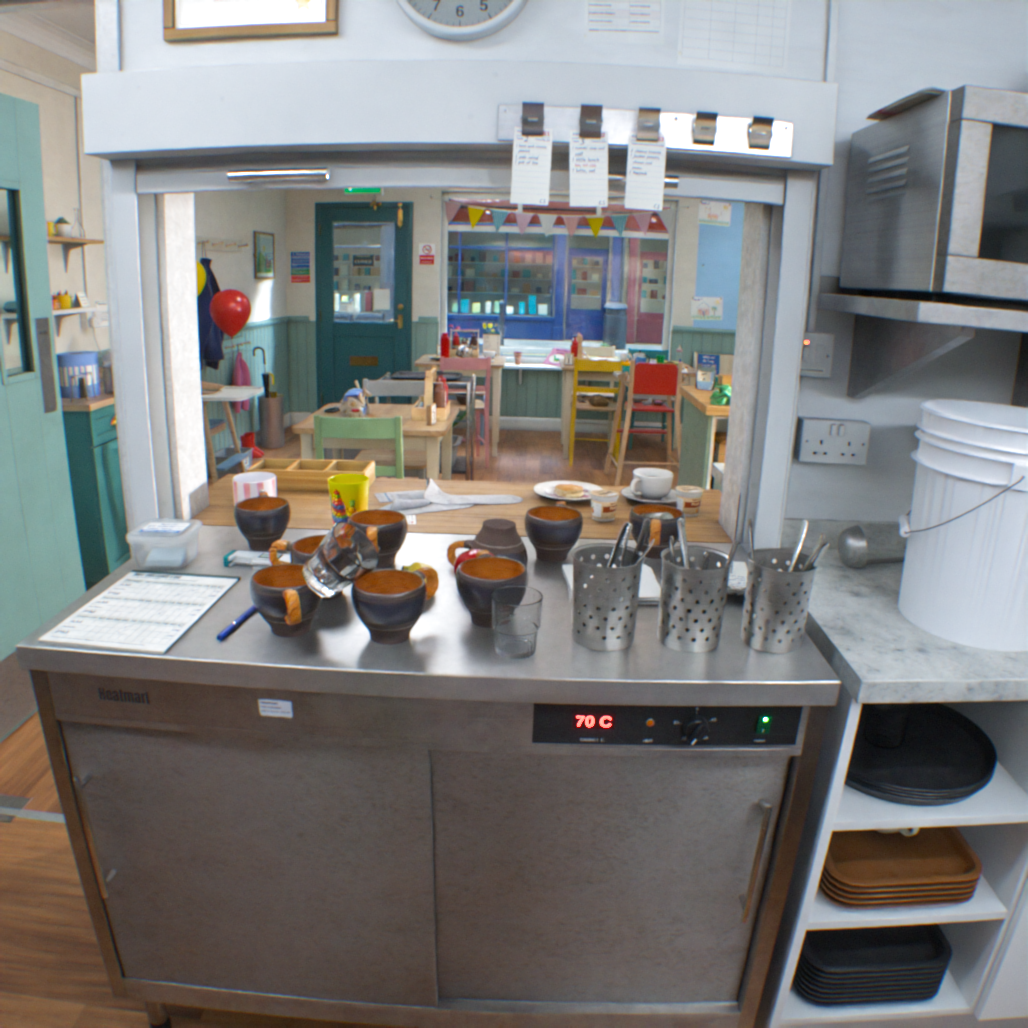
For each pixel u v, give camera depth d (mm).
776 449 1484
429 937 1240
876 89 1358
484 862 1215
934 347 1168
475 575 1254
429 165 1351
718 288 7110
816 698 1065
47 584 2521
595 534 1658
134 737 1133
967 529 1128
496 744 1116
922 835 1373
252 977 1282
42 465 2468
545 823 1190
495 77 1218
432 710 1101
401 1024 1303
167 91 1223
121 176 1344
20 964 1497
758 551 1186
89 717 1119
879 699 1067
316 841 1183
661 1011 1299
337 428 3275
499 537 1388
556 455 6514
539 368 7183
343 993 1288
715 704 1068
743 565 1424
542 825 1191
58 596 2588
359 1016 1299
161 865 1209
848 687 1105
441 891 1236
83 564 3362
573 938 1265
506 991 1307
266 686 1070
